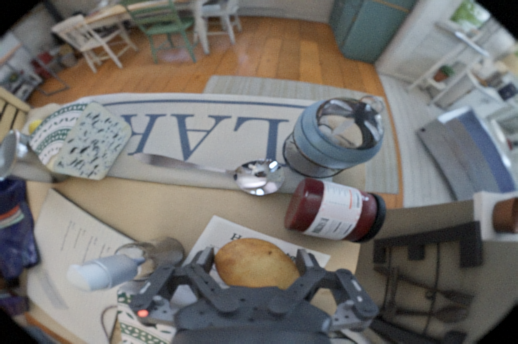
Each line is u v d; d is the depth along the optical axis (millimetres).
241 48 1569
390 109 1353
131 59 1560
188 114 247
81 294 155
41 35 1091
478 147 823
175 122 244
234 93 1347
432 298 212
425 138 1118
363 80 1456
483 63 790
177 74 1437
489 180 735
